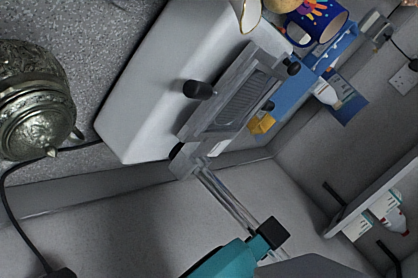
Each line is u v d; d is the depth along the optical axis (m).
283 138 1.348
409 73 1.113
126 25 0.341
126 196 0.583
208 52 0.345
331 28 0.578
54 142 0.258
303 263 0.073
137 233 0.539
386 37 0.907
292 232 0.989
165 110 0.382
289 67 0.407
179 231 0.622
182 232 0.627
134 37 0.367
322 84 0.978
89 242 0.454
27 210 0.398
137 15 0.341
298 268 0.070
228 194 0.487
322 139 1.299
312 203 1.332
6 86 0.215
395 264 1.276
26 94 0.220
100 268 0.438
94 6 0.289
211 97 0.383
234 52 0.384
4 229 0.367
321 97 0.983
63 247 0.416
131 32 0.356
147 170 0.666
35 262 0.371
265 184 1.114
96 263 0.438
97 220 0.494
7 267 0.340
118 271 0.457
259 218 0.901
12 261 0.349
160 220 0.605
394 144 1.198
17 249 0.364
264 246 0.454
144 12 0.344
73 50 0.314
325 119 1.277
